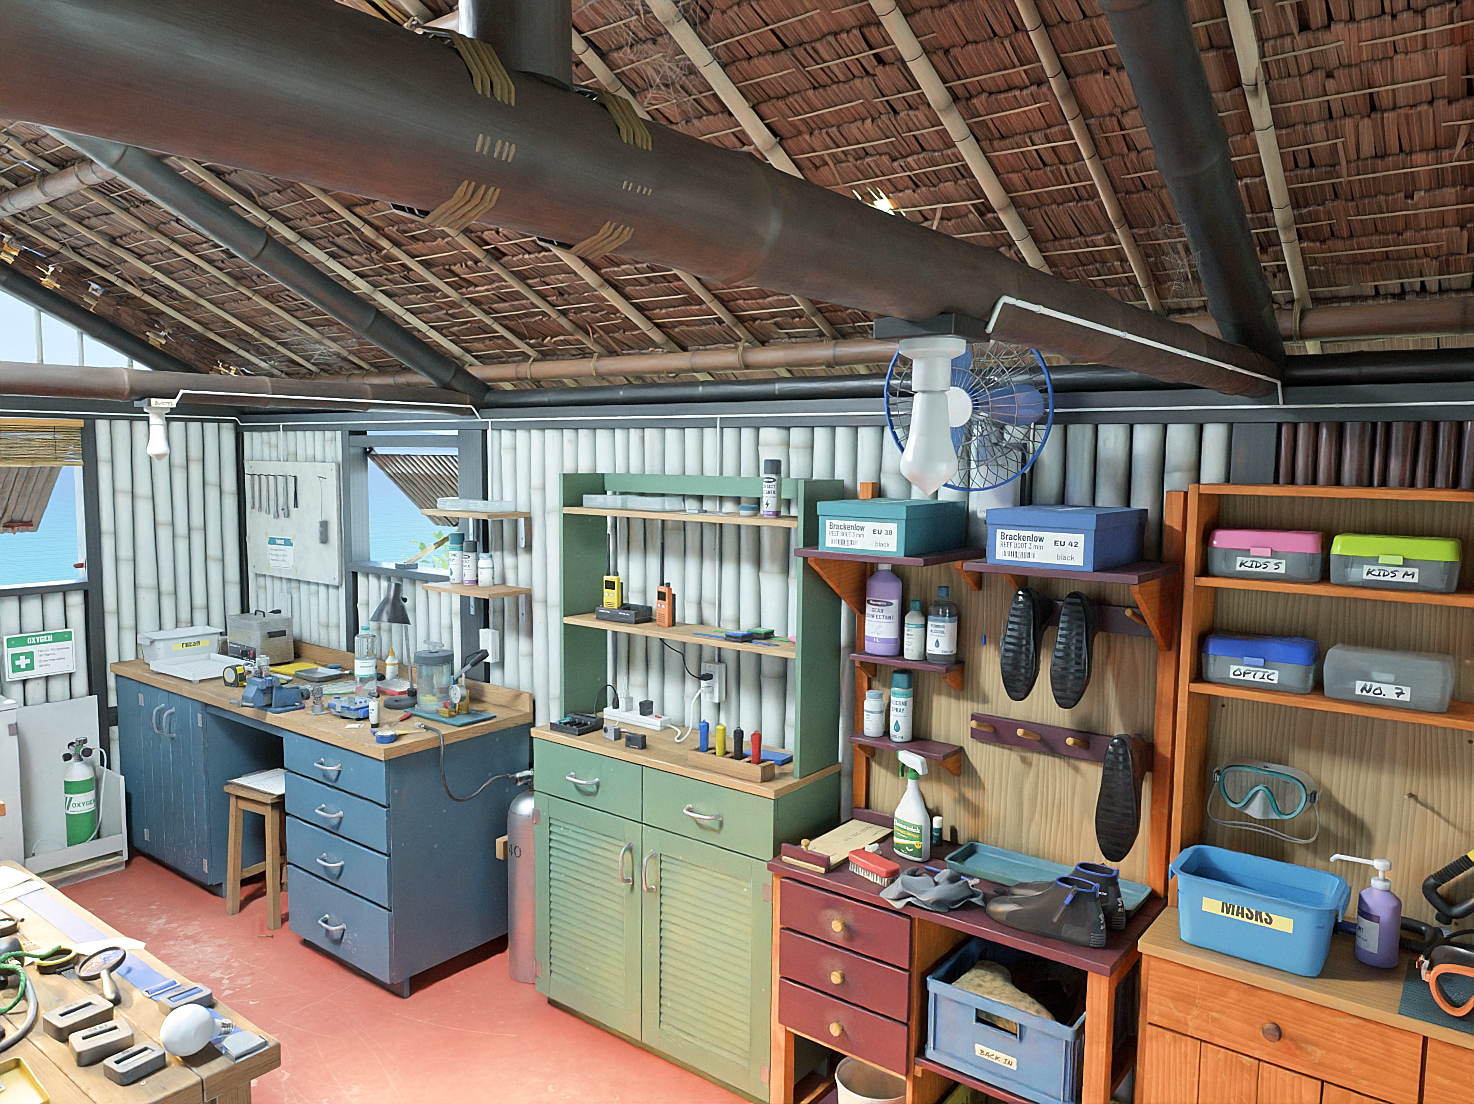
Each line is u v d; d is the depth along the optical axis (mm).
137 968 2030
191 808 4235
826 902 2547
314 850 3662
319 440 4636
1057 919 2231
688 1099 2956
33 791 4423
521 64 595
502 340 3812
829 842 2752
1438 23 1593
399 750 3386
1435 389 2084
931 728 2811
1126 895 2460
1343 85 1748
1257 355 2094
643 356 3457
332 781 3559
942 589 2687
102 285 4505
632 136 635
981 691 2713
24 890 2375
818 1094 2869
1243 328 2104
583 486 3423
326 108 482
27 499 4673
